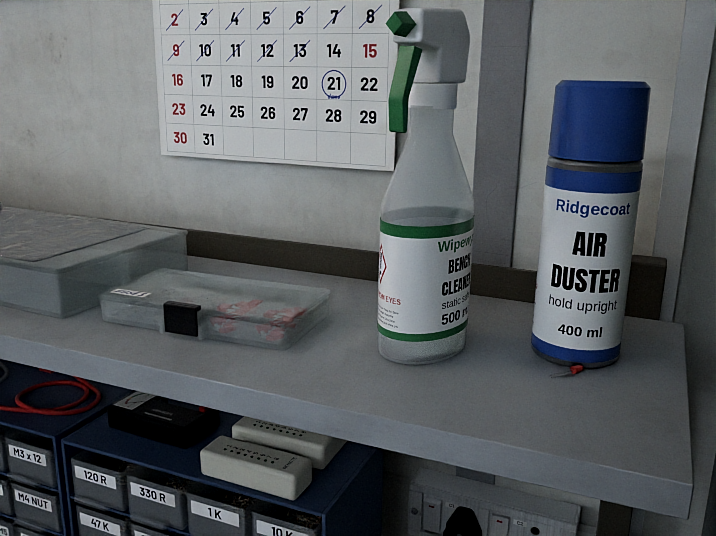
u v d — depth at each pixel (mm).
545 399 459
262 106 768
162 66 807
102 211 915
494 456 408
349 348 539
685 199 617
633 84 457
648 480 375
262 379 483
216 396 481
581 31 634
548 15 642
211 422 745
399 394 463
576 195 477
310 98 742
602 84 456
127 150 874
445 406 448
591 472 386
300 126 755
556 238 494
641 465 383
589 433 417
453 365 511
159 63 808
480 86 678
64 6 858
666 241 632
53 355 537
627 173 470
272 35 743
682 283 652
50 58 887
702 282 645
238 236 768
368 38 702
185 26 782
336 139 742
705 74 588
